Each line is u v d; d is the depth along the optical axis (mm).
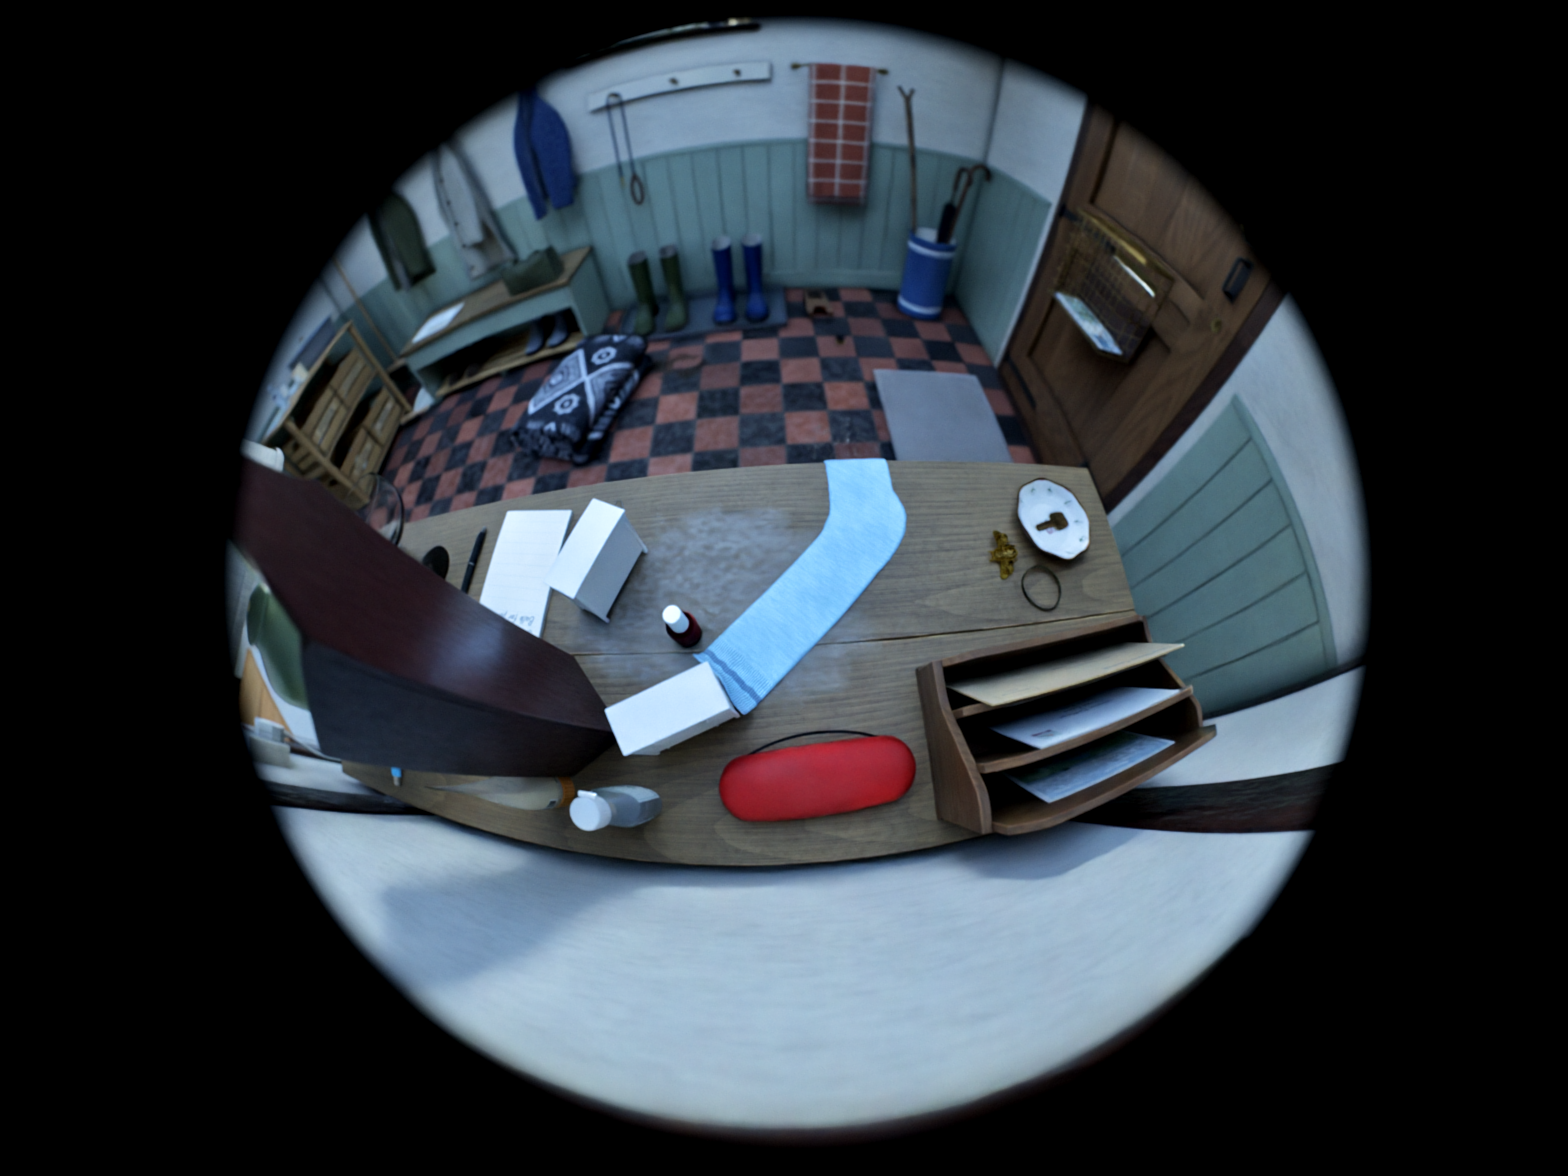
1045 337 1265
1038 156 749
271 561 55
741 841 340
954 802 300
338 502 113
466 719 171
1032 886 203
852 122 921
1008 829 223
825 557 436
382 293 1079
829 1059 72
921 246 1417
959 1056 61
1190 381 630
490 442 1554
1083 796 228
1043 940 127
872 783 325
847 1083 57
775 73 696
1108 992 63
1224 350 474
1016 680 328
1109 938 101
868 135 987
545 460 1494
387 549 152
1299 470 352
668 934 189
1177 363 655
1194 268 453
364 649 99
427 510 1434
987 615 417
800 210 1448
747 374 1630
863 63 632
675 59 550
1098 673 281
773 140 1058
